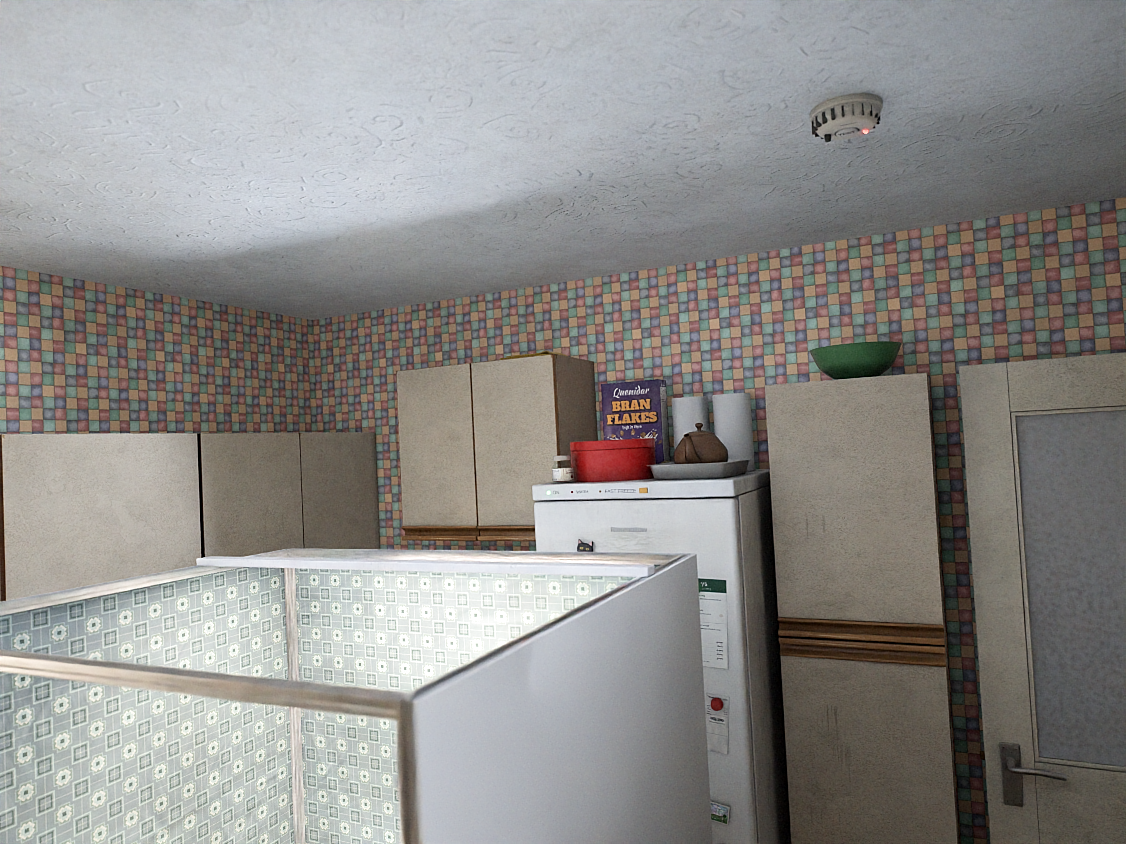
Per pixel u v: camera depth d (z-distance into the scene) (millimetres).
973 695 2195
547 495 2085
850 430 2011
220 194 1691
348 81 1213
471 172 1633
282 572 1955
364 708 725
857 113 1354
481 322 2900
